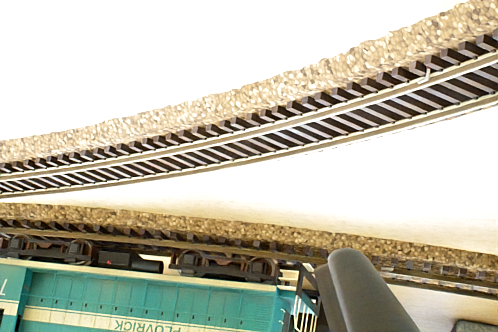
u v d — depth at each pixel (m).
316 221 0.519
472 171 0.436
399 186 0.463
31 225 0.579
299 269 0.528
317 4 0.341
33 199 0.562
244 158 0.440
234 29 0.364
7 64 0.420
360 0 0.334
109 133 0.454
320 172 0.464
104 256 0.557
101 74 0.413
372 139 0.424
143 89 0.419
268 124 0.407
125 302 0.551
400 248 0.525
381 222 0.505
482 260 0.520
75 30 0.385
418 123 0.379
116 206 0.550
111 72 0.410
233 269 0.541
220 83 0.403
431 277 0.531
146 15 0.366
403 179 0.455
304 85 0.382
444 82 0.354
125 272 0.549
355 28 0.350
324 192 0.484
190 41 0.377
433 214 0.485
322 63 0.373
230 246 0.548
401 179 0.455
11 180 0.520
